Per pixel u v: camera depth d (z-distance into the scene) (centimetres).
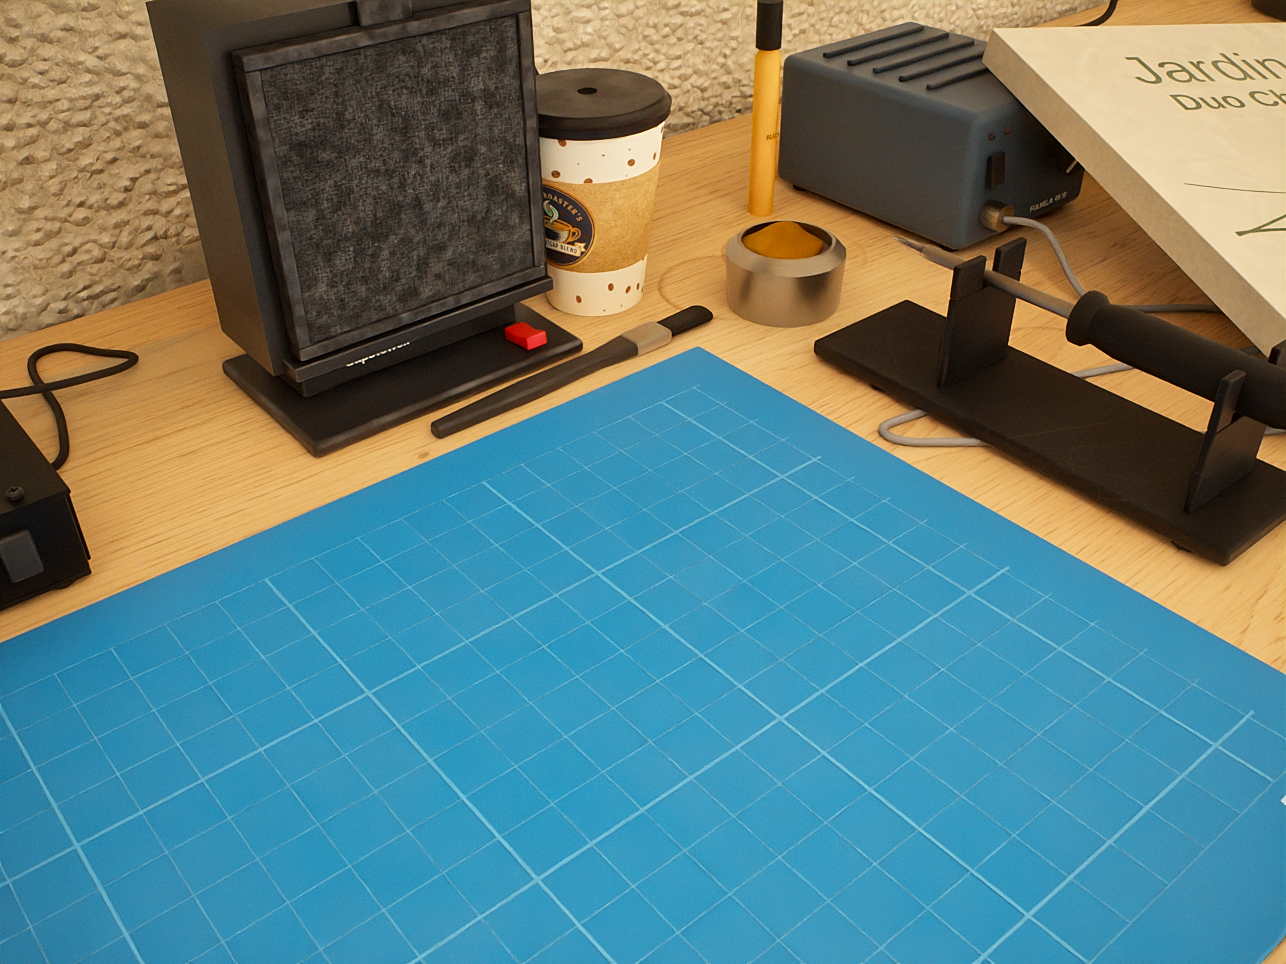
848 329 62.0
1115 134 62.6
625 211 62.2
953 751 40.5
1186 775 39.5
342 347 55.4
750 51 91.0
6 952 34.7
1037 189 73.0
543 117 58.9
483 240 58.0
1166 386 59.6
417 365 60.3
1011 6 108.6
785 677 43.3
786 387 59.8
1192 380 48.4
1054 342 63.2
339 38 48.9
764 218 76.2
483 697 42.7
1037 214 74.3
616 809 38.6
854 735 41.1
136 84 64.3
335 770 40.1
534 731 41.4
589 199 61.1
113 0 61.8
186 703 42.6
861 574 47.8
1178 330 49.3
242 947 34.8
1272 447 55.2
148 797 39.2
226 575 48.2
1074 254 71.6
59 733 41.5
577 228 62.3
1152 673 43.3
